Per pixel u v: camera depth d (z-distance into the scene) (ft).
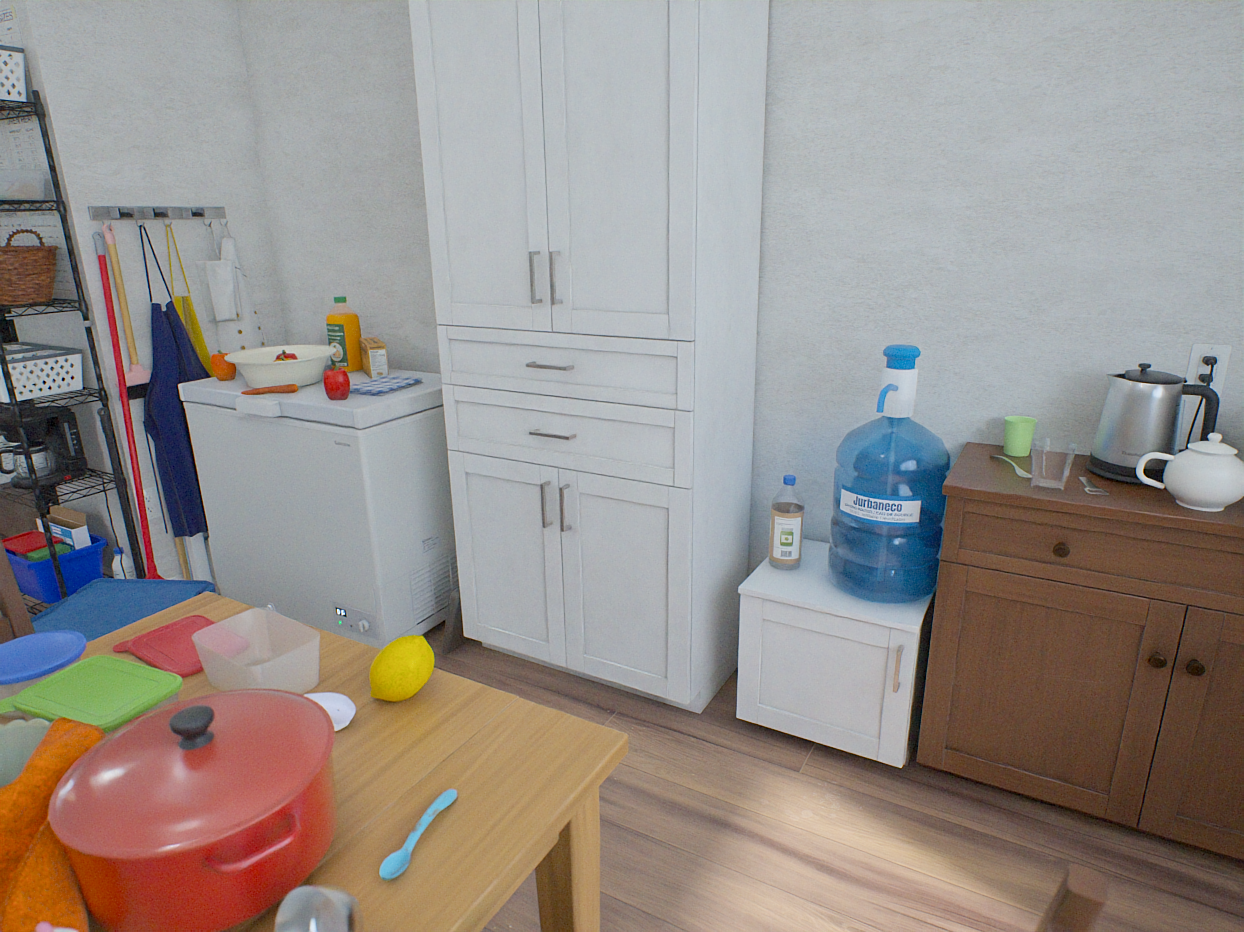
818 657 6.575
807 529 7.703
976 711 6.079
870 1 6.196
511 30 6.201
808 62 6.540
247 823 2.255
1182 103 5.437
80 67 8.164
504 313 6.964
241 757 2.444
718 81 5.905
